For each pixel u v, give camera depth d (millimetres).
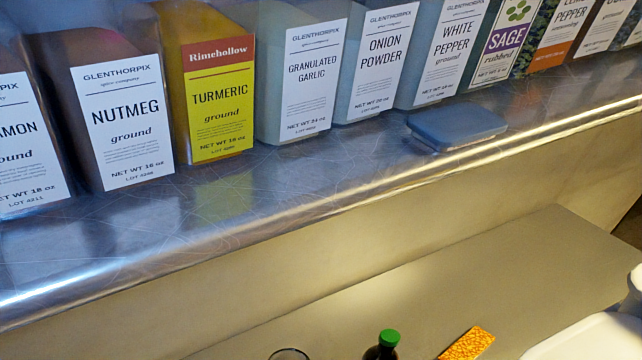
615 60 628
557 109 541
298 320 1167
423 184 473
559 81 585
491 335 1158
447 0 433
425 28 456
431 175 469
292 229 419
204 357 1089
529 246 1386
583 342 685
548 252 1375
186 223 387
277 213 406
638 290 710
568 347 678
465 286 1271
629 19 610
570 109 542
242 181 426
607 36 599
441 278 1284
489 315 1213
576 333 692
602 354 674
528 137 513
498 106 539
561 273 1324
